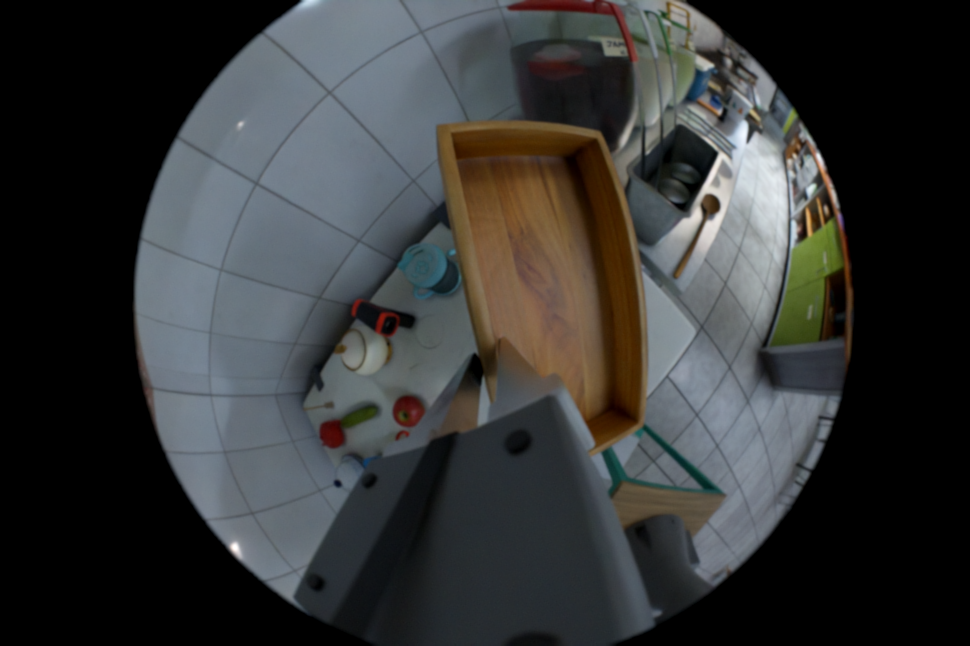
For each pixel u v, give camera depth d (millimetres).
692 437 838
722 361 866
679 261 361
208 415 184
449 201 129
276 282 343
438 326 459
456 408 101
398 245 576
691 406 891
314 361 612
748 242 868
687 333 319
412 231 576
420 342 464
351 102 213
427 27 149
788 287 572
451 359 438
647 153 270
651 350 338
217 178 100
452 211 130
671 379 972
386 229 506
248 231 221
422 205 531
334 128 232
